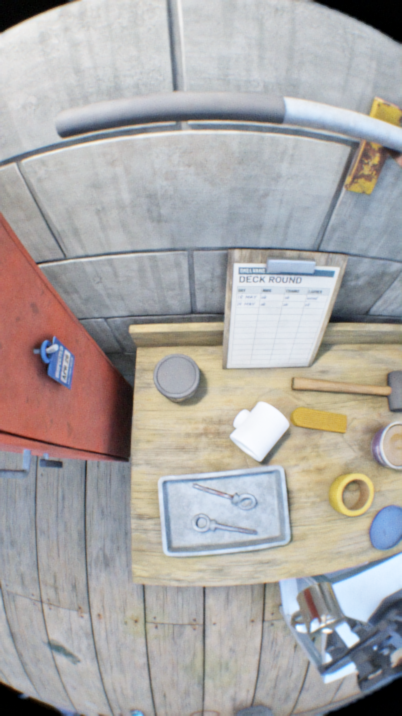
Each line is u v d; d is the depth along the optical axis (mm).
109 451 700
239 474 603
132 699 819
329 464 619
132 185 354
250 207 394
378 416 652
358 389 649
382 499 573
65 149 285
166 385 632
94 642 1050
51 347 368
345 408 666
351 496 585
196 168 331
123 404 858
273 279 520
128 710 743
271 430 577
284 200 376
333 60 156
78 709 662
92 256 499
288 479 613
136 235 450
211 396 693
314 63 168
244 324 605
